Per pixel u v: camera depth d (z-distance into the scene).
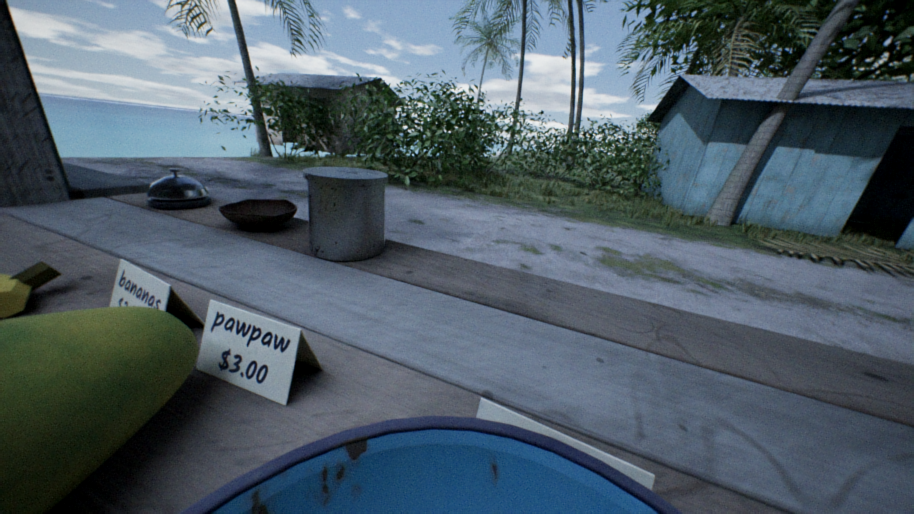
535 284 0.391
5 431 0.099
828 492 0.172
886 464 0.193
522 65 17.595
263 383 0.193
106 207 0.500
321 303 0.299
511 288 0.373
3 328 0.119
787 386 0.254
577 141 10.390
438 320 0.292
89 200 0.526
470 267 0.421
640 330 0.312
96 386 0.125
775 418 0.219
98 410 0.124
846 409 0.235
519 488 0.108
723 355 0.286
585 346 0.277
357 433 0.106
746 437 0.201
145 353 0.148
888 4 8.033
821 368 0.283
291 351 0.188
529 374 0.236
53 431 0.110
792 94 5.164
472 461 0.112
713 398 0.232
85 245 0.365
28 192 0.477
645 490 0.098
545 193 7.198
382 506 0.104
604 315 0.334
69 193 0.570
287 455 0.097
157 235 0.414
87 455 0.124
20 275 0.253
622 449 0.188
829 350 0.314
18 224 0.402
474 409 0.200
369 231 0.400
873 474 0.185
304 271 0.359
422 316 0.296
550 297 0.361
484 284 0.376
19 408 0.104
